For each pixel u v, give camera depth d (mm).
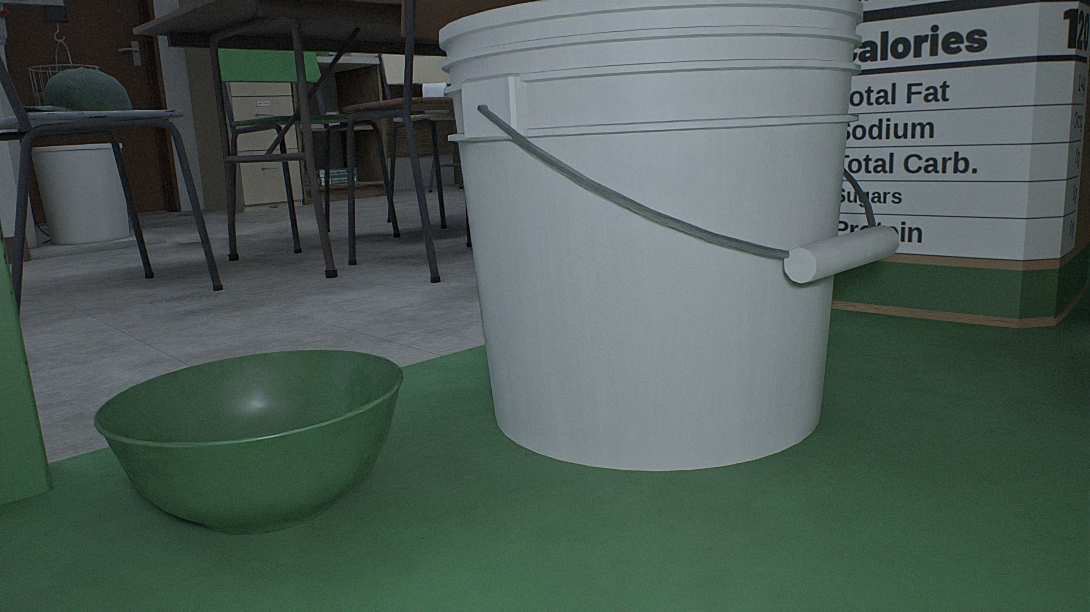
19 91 4471
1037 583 300
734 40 364
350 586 325
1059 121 628
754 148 381
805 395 444
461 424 506
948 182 677
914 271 711
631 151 377
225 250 2870
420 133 6179
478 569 333
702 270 392
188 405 434
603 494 397
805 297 423
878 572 314
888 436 450
